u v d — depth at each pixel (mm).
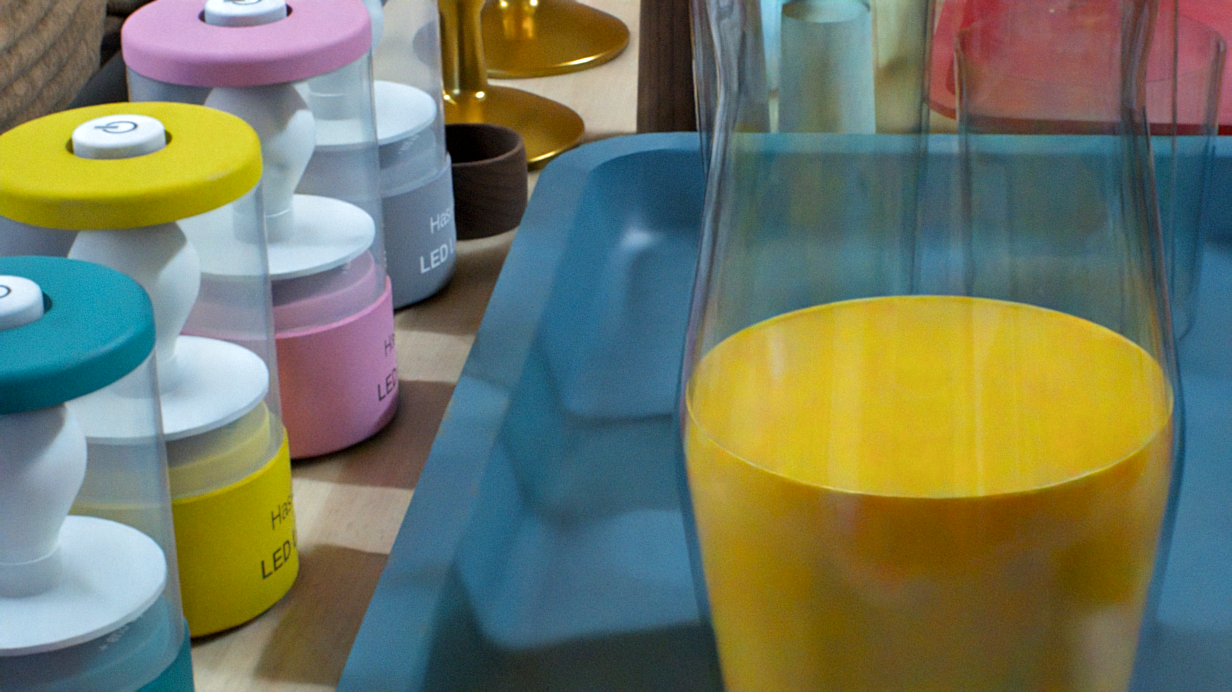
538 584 801
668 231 1020
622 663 762
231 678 772
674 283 990
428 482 790
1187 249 998
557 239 945
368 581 818
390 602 731
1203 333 938
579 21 1226
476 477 792
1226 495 836
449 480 791
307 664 777
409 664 703
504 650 767
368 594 811
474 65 1119
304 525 849
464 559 759
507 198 1044
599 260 985
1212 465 854
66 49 1360
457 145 1074
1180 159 997
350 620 798
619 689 750
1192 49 1201
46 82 1344
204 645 788
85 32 1393
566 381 906
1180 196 999
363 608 804
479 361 861
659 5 1045
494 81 1201
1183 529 819
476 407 832
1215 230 1000
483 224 1042
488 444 810
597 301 966
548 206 971
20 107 1307
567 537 827
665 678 755
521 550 811
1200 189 998
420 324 978
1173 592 787
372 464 884
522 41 1209
